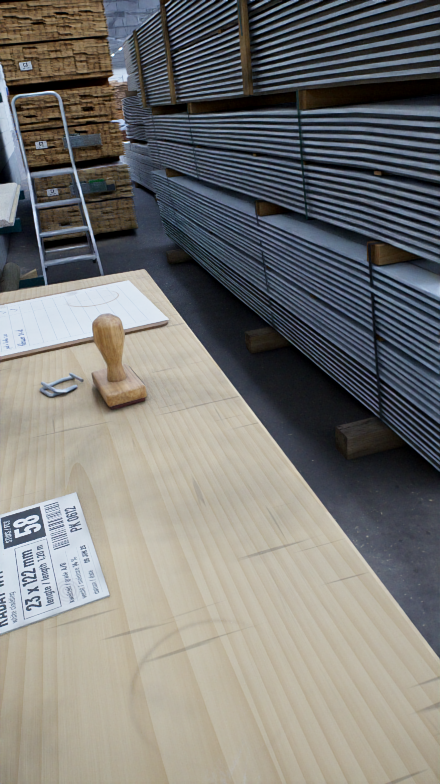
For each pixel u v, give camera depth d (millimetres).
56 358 639
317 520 357
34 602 318
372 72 1595
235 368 2790
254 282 3050
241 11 2224
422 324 1608
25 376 603
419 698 248
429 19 1306
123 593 319
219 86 2866
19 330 726
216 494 390
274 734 240
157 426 481
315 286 2291
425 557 1572
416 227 1557
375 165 1676
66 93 5352
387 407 1974
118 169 5673
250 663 272
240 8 2227
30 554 353
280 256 2567
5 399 557
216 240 3615
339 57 1734
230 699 256
